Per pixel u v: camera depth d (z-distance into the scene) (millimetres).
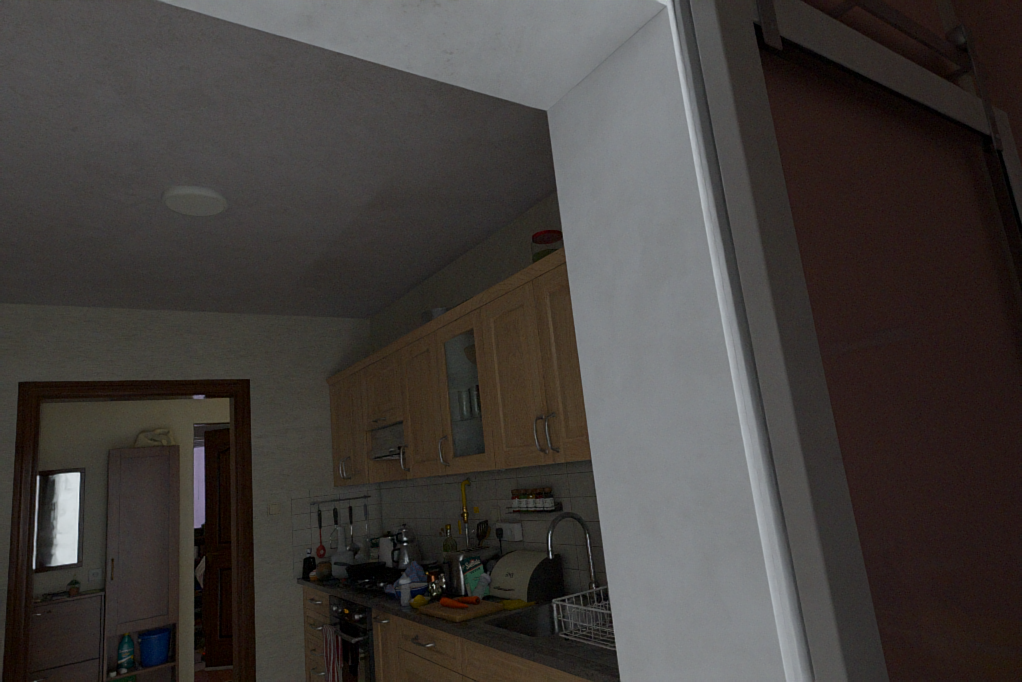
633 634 955
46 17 1569
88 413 4928
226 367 4133
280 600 4003
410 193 2736
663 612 907
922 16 1508
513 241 3150
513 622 2431
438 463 3038
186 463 5217
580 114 1087
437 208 2920
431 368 3124
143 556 4642
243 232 2956
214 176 2416
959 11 1633
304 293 3972
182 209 2597
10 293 3428
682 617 878
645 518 939
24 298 3527
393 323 4383
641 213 960
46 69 1749
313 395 4403
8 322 3563
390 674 2887
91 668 4407
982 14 1591
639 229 963
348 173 2503
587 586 2617
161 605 4636
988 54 1578
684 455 880
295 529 4137
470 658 2292
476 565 2847
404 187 2674
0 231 2688
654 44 946
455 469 2897
